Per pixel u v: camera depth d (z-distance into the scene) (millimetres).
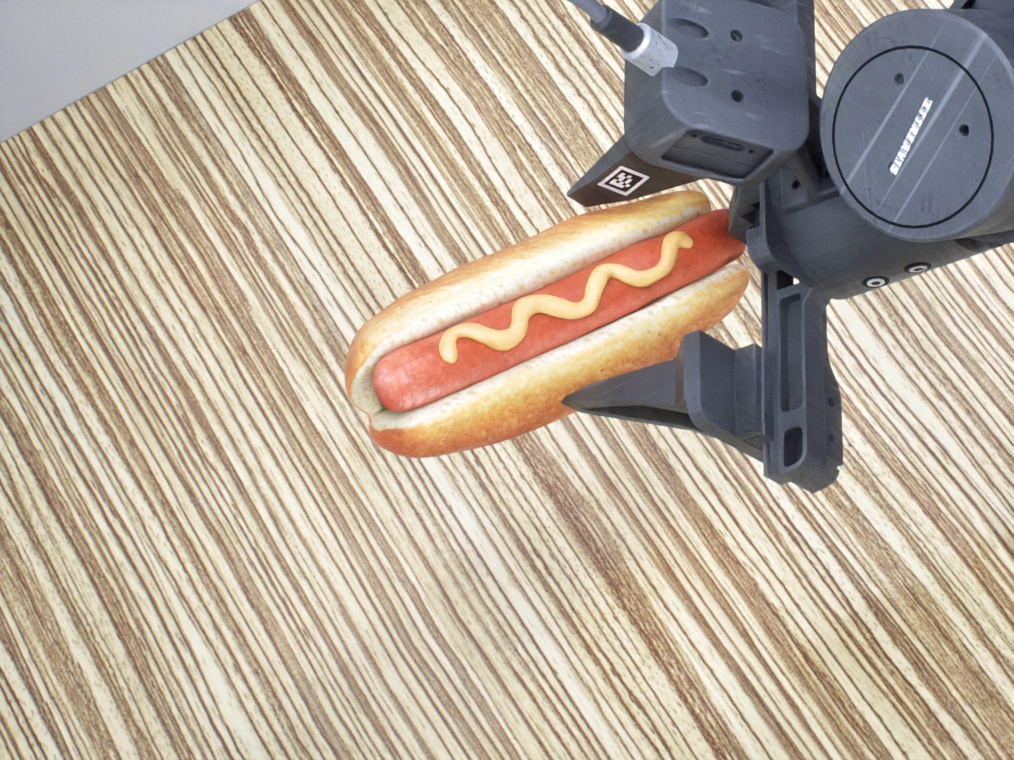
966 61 688
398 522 995
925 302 1023
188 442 1020
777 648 958
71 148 1093
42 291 1060
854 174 708
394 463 1008
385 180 1072
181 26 1106
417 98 1091
